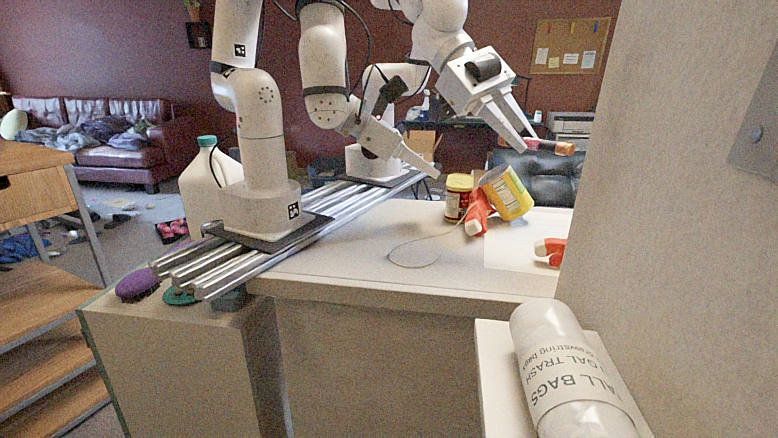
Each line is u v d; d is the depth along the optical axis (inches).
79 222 52.33
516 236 30.12
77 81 177.09
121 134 158.69
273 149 25.87
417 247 28.58
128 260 102.33
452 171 160.87
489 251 27.86
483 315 22.92
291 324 27.22
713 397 9.51
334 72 25.39
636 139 13.99
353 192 37.10
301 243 28.37
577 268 18.94
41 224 122.39
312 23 25.64
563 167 80.90
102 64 171.25
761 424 8.21
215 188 35.38
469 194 31.62
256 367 29.08
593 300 16.77
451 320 24.45
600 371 11.09
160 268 24.23
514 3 132.43
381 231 31.26
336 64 25.27
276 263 26.58
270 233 27.11
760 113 8.52
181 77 166.65
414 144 109.86
